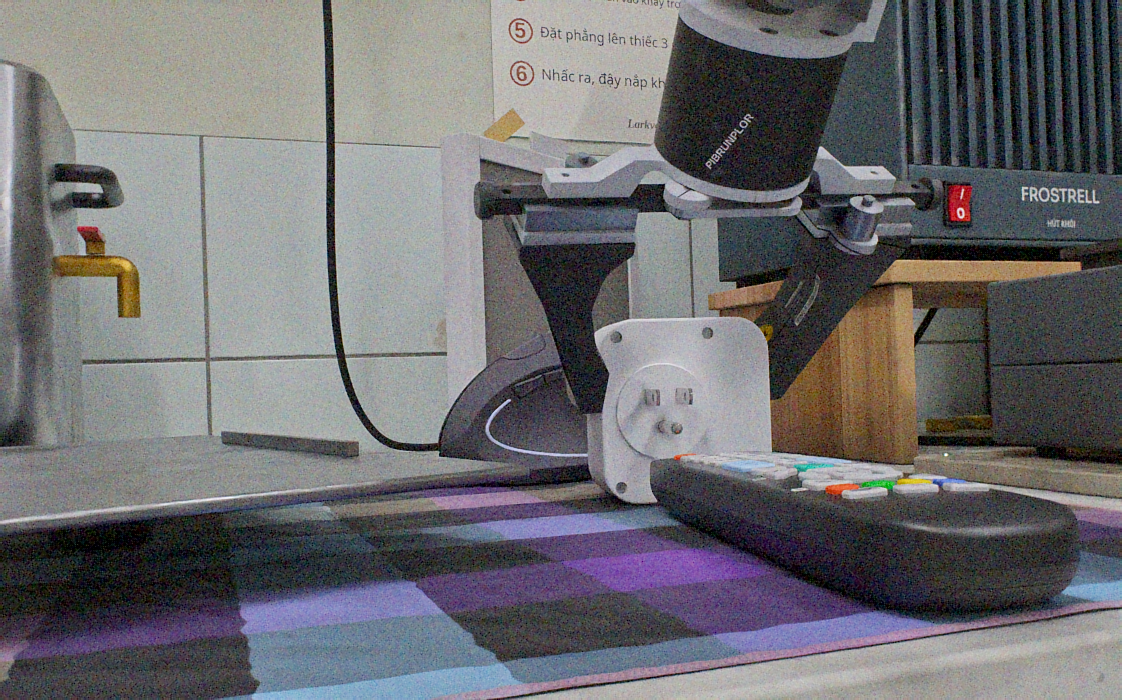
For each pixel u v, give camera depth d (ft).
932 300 2.236
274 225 2.423
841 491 0.770
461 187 1.907
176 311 2.343
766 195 1.069
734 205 1.090
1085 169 1.889
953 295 2.097
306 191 2.451
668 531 1.066
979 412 3.149
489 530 1.111
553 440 1.623
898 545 0.657
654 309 2.768
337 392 2.467
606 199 1.113
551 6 2.684
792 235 2.051
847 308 1.276
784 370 1.319
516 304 2.029
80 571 0.942
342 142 2.488
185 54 2.368
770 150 1.034
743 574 0.827
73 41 2.286
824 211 1.178
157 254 2.331
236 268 2.391
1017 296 1.496
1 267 1.550
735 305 2.214
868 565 0.678
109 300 2.294
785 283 1.327
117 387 2.296
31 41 2.256
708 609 0.710
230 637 0.675
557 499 1.379
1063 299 1.417
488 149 1.959
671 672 0.569
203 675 0.587
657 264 2.774
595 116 2.721
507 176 2.018
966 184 1.767
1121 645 0.634
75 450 1.295
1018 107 1.828
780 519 0.811
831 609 0.700
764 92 0.994
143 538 1.080
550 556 0.940
